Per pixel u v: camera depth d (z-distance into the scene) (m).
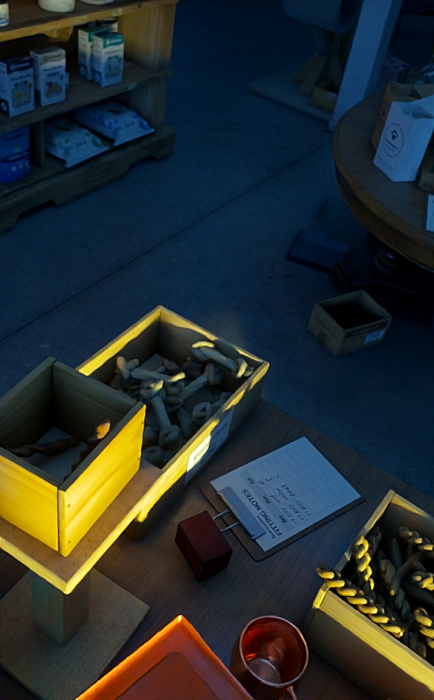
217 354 1.156
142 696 0.584
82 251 2.770
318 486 1.106
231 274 2.791
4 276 2.573
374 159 1.991
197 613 0.916
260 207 3.256
